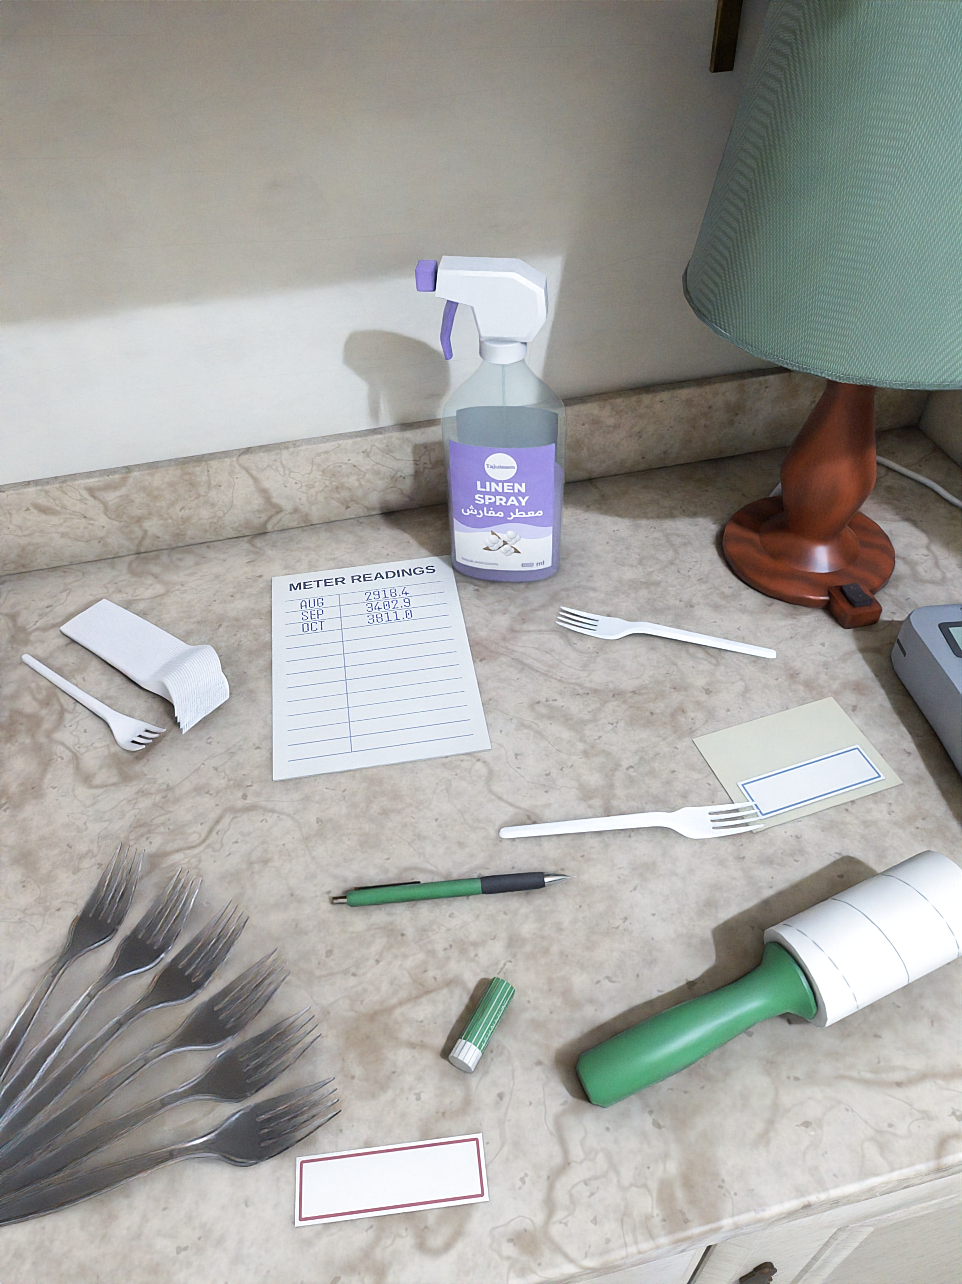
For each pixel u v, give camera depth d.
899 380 0.532
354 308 0.719
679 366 0.821
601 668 0.693
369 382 0.764
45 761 0.648
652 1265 0.483
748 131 0.538
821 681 0.677
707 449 0.868
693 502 0.832
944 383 0.530
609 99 0.658
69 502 0.757
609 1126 0.471
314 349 0.734
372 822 0.604
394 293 0.718
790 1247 0.536
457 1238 0.439
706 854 0.579
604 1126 0.471
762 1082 0.483
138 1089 0.491
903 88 0.460
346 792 0.621
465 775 0.628
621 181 0.699
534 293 0.604
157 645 0.707
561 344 0.780
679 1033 0.470
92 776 0.638
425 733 0.653
